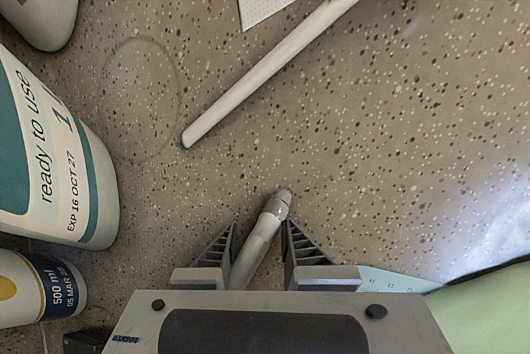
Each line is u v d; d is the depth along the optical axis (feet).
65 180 0.371
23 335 0.675
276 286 0.486
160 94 0.432
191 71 0.407
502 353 0.397
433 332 0.188
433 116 0.342
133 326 0.254
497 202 0.352
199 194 0.470
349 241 0.423
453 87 0.327
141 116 0.453
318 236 0.435
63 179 0.367
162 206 0.500
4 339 0.625
